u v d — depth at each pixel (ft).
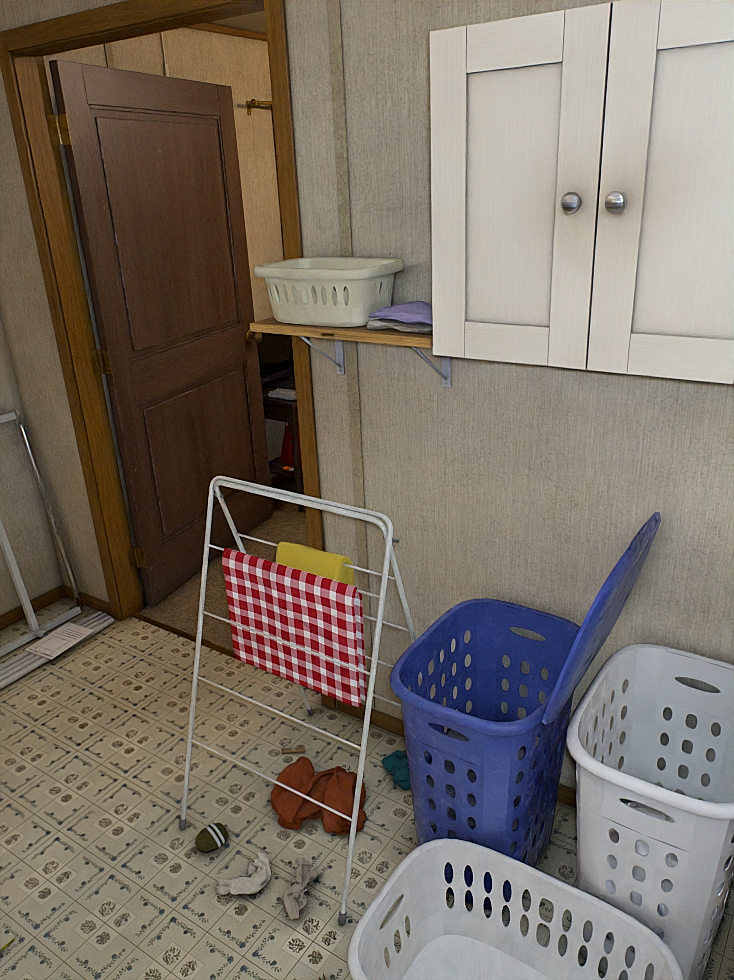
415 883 5.436
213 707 8.320
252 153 12.235
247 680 8.746
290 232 6.338
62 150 9.503
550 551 6.040
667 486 5.326
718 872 4.553
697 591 5.468
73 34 6.934
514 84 4.056
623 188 3.908
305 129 5.964
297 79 5.851
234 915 5.942
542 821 5.994
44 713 8.347
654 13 3.570
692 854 4.500
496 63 4.046
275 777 7.302
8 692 8.727
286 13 5.711
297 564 6.123
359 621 5.719
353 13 5.418
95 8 6.684
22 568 10.100
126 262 9.079
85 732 8.026
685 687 5.670
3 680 8.815
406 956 5.406
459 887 5.564
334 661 5.696
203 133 10.117
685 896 4.665
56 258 8.323
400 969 5.346
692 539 5.356
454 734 6.455
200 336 10.596
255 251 12.699
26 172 7.974
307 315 5.668
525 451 5.857
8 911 6.061
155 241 9.504
